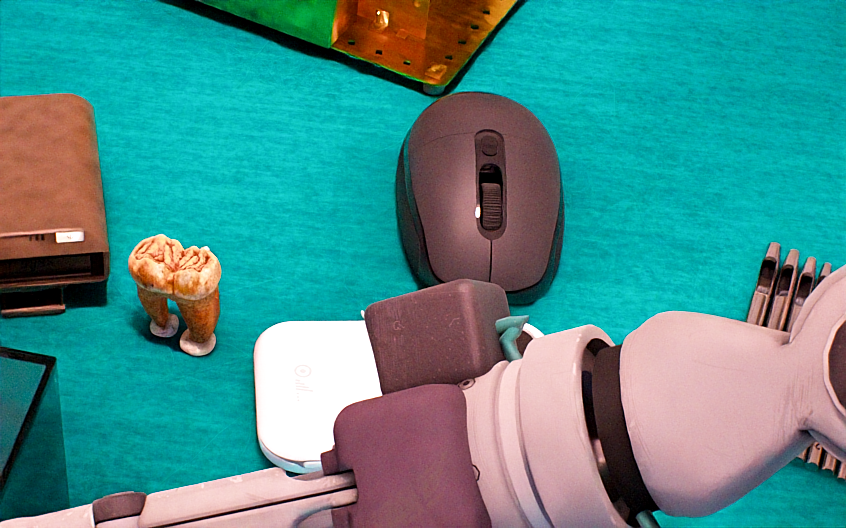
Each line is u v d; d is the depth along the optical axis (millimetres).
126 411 539
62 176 565
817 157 671
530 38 710
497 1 713
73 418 534
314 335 553
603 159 656
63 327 563
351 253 603
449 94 633
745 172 659
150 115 648
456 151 595
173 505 351
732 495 322
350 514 338
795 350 311
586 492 324
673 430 320
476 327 346
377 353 354
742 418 315
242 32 693
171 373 553
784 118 688
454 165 592
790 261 613
